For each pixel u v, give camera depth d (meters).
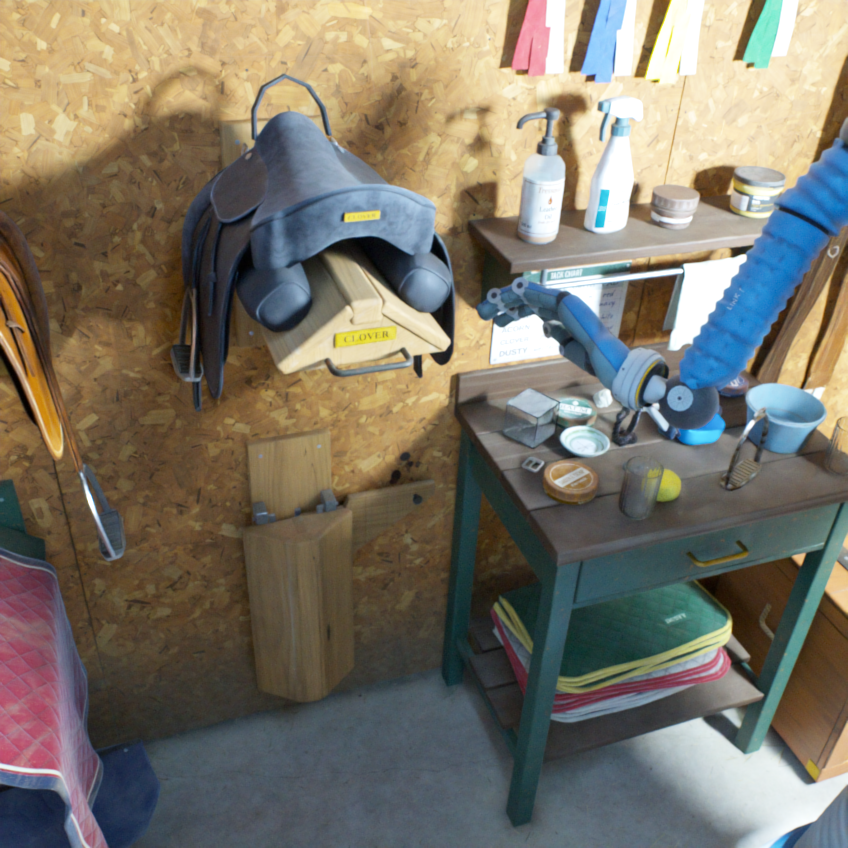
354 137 1.566
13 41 1.319
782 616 2.050
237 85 1.455
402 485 1.992
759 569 2.262
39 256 1.500
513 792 2.051
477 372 1.920
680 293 1.802
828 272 2.038
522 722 1.925
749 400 1.853
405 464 2.014
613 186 1.643
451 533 2.183
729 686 2.173
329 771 2.193
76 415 1.682
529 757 1.946
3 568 1.632
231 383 1.754
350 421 1.899
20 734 1.373
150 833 2.046
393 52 1.509
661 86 1.709
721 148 1.830
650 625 2.128
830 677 2.082
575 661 2.034
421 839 2.060
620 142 1.611
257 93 1.472
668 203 1.691
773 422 1.800
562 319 1.381
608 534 1.628
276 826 2.072
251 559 1.905
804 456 1.849
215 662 2.158
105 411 1.697
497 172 1.694
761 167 1.807
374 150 1.591
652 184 1.823
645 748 2.282
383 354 1.183
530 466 1.773
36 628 1.564
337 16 1.448
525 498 1.702
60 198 1.461
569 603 1.697
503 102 1.621
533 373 1.965
